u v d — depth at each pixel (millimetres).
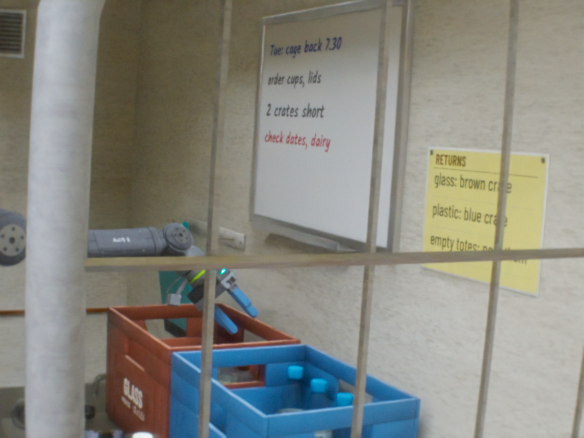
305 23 1931
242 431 1399
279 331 1923
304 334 1948
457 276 1479
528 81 1330
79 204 312
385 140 1656
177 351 1718
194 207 2520
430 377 1544
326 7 1841
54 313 311
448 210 1502
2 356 2887
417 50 1586
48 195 306
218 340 2198
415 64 1591
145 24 2935
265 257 357
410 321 1600
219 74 342
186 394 1614
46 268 308
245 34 2232
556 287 1275
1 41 2757
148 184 2876
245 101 2227
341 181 1794
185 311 2146
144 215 2909
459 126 1481
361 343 392
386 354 1666
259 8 2162
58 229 308
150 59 2880
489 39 1410
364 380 394
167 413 1722
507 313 1370
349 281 1786
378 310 1693
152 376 1787
